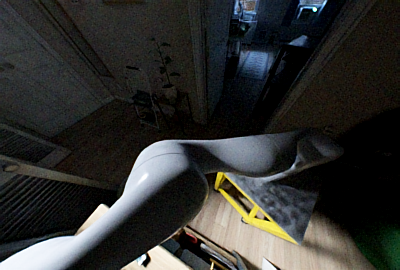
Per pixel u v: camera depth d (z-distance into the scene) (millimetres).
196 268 378
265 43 4804
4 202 494
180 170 97
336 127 979
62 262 78
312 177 518
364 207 957
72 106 1842
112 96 2329
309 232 958
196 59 1012
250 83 2643
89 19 1163
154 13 876
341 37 595
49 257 81
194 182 100
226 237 955
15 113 1395
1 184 439
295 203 456
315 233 953
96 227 81
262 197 473
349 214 1006
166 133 1728
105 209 460
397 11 488
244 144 189
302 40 1131
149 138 1676
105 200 956
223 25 1221
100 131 1801
